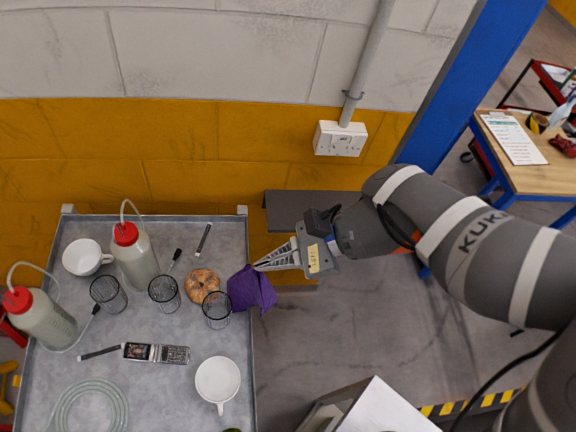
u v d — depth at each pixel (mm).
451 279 424
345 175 1012
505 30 957
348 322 1744
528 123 1481
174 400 709
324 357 1630
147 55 642
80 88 685
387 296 1853
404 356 1679
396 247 582
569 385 237
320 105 786
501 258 367
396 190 520
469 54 1030
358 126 829
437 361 1682
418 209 481
